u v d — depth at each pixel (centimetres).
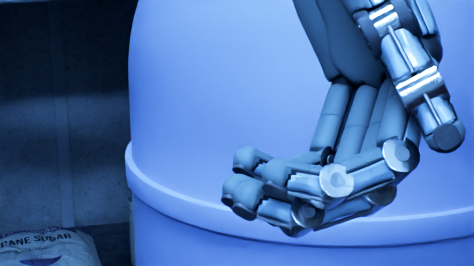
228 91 101.5
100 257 221.0
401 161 47.7
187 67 104.2
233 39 101.1
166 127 108.0
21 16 227.2
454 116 47.0
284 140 100.3
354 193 47.4
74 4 228.7
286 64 99.0
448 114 46.9
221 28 101.9
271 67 99.4
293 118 99.5
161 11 108.2
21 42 228.6
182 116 105.6
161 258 113.4
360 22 48.5
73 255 200.1
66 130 235.3
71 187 238.9
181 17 105.3
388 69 48.6
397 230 101.1
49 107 233.5
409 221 101.1
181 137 106.4
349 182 46.8
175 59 105.4
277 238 102.4
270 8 99.9
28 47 229.2
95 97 234.9
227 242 105.7
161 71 107.3
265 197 47.7
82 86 233.7
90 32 231.0
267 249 103.8
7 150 234.1
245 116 101.1
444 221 102.0
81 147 237.3
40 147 235.4
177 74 105.3
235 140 102.3
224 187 49.8
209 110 103.1
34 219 239.4
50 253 201.2
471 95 100.7
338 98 55.7
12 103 231.6
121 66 234.3
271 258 104.0
